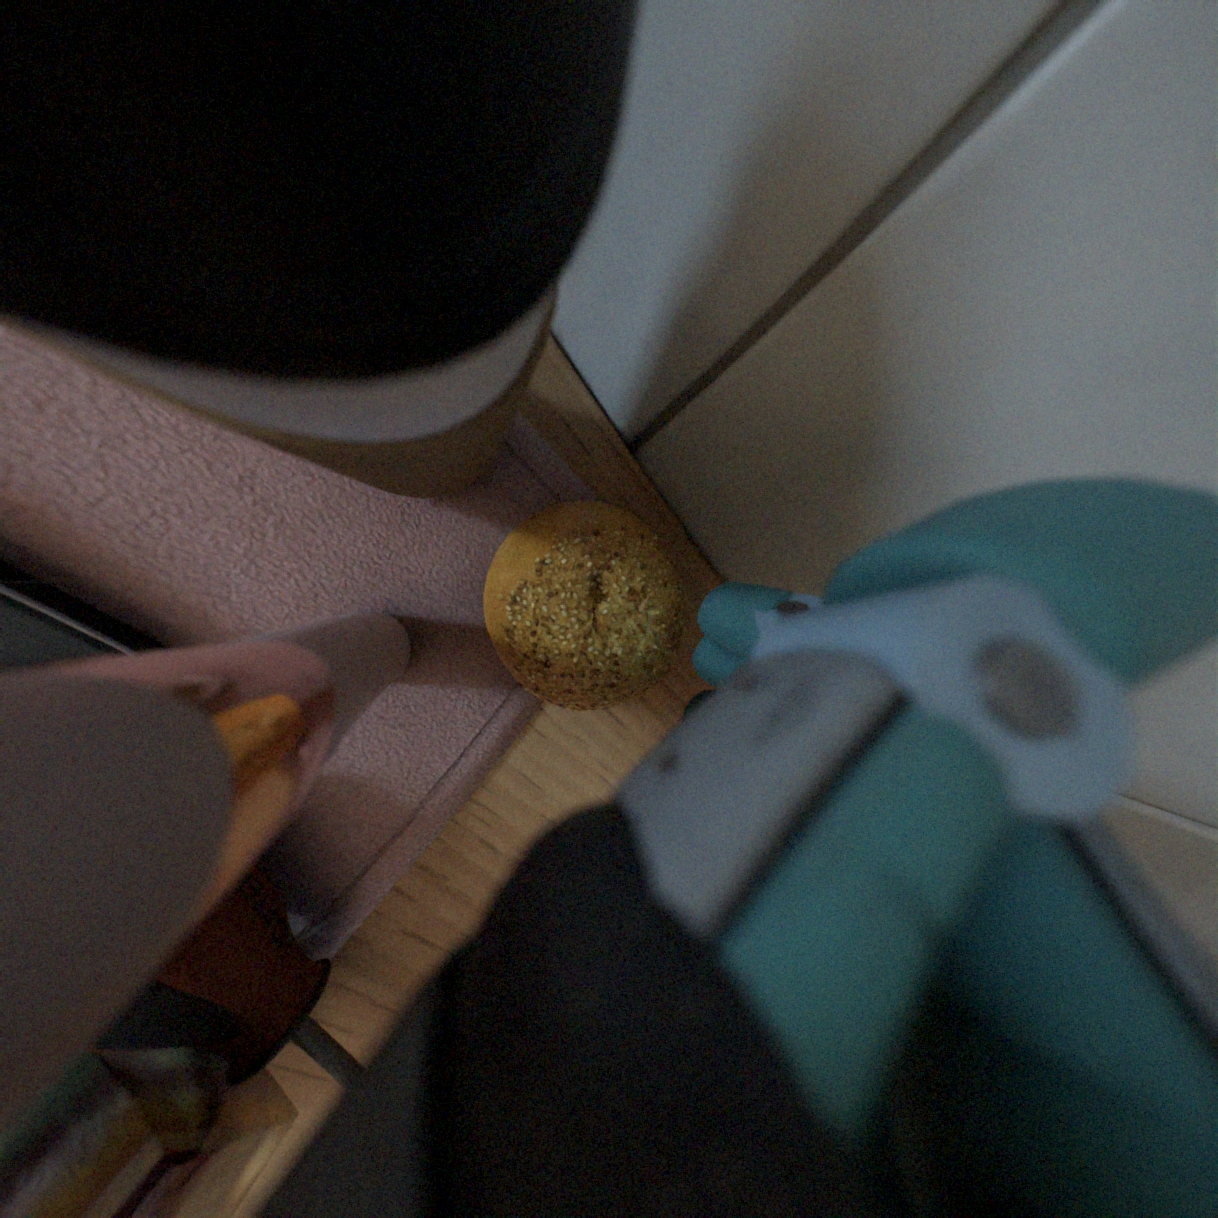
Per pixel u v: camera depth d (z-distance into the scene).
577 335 0.114
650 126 0.068
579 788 0.143
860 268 0.059
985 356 0.057
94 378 0.090
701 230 0.071
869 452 0.076
